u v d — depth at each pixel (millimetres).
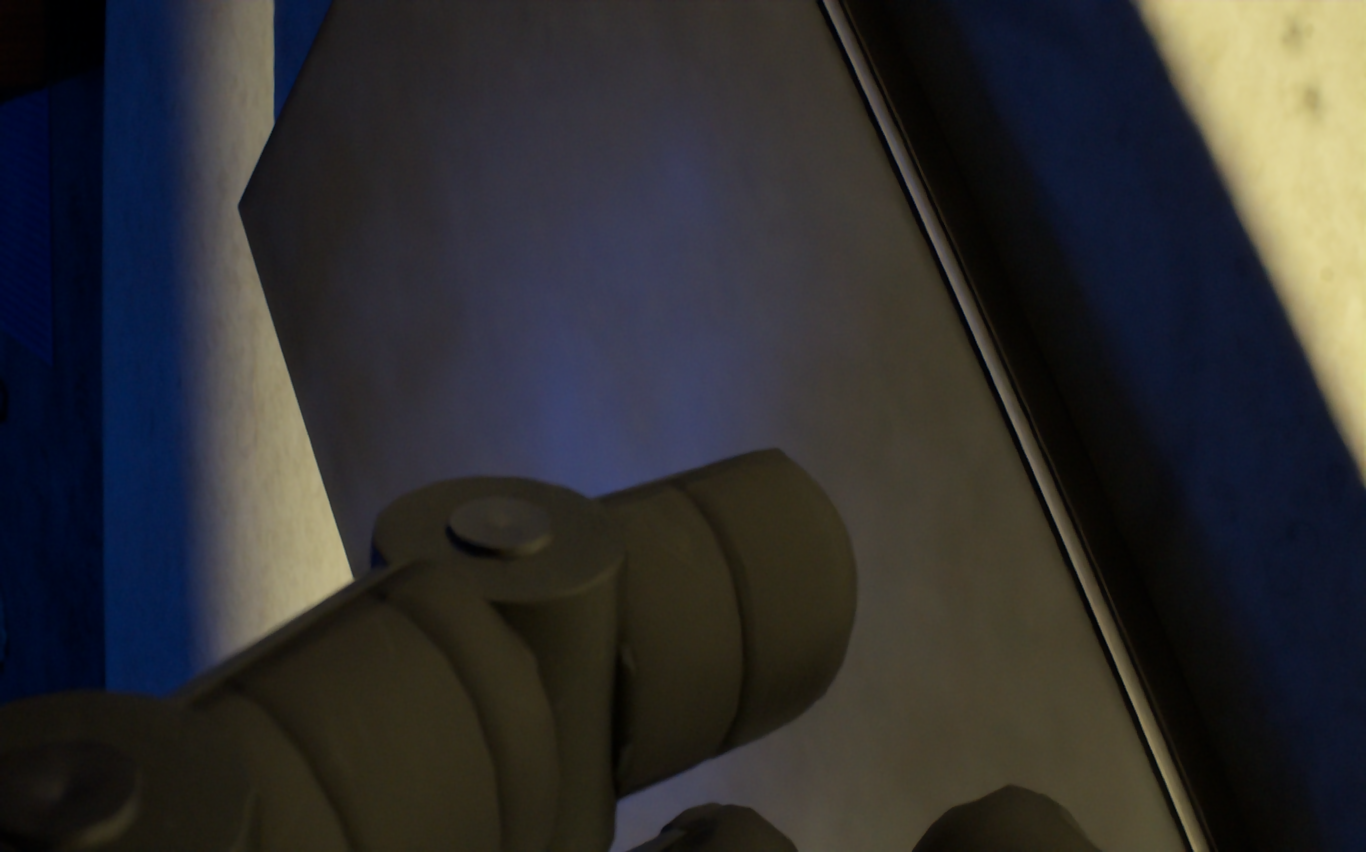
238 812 64
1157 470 198
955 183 214
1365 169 173
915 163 211
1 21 484
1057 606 200
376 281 314
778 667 100
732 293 239
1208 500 193
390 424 315
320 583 364
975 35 212
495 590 86
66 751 66
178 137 398
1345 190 175
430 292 300
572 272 267
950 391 210
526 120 272
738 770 249
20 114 2717
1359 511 178
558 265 270
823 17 220
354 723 74
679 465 252
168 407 419
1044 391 205
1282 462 185
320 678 75
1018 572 204
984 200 214
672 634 94
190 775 66
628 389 259
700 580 96
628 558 94
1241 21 183
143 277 423
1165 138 192
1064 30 202
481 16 279
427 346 303
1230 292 188
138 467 439
